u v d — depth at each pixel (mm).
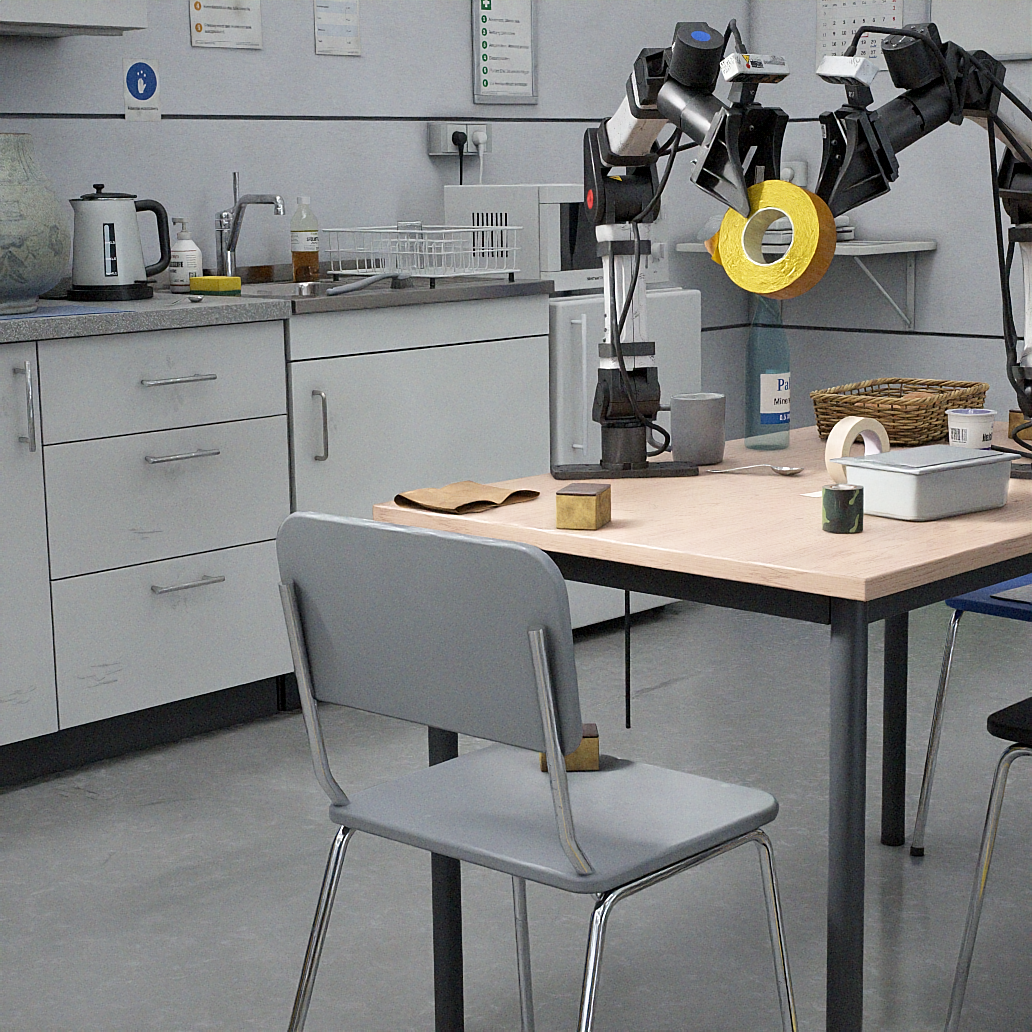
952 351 5833
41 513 3779
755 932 3068
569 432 4824
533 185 4816
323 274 4960
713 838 2167
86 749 3996
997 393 5750
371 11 5041
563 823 2001
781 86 6118
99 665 3913
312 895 3255
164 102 4612
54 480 3792
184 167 4673
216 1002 2842
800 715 4269
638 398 2709
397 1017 2782
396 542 2060
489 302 4590
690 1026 2737
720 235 2377
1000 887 3241
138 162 4578
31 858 3453
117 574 3921
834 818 2175
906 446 3003
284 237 4914
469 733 2068
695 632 5042
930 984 2864
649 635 5018
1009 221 5650
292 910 3191
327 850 3470
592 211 2694
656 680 4579
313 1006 2823
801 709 4316
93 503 3862
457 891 2642
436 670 2075
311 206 4966
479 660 2027
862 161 2350
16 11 3945
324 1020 2776
